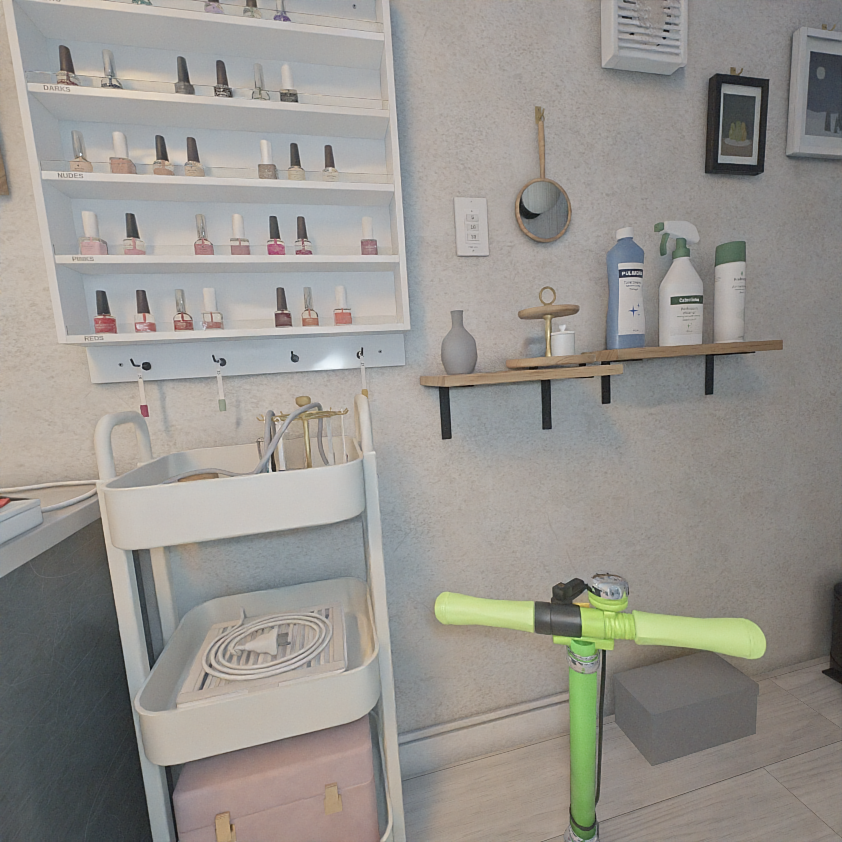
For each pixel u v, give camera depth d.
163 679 0.624
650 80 0.916
